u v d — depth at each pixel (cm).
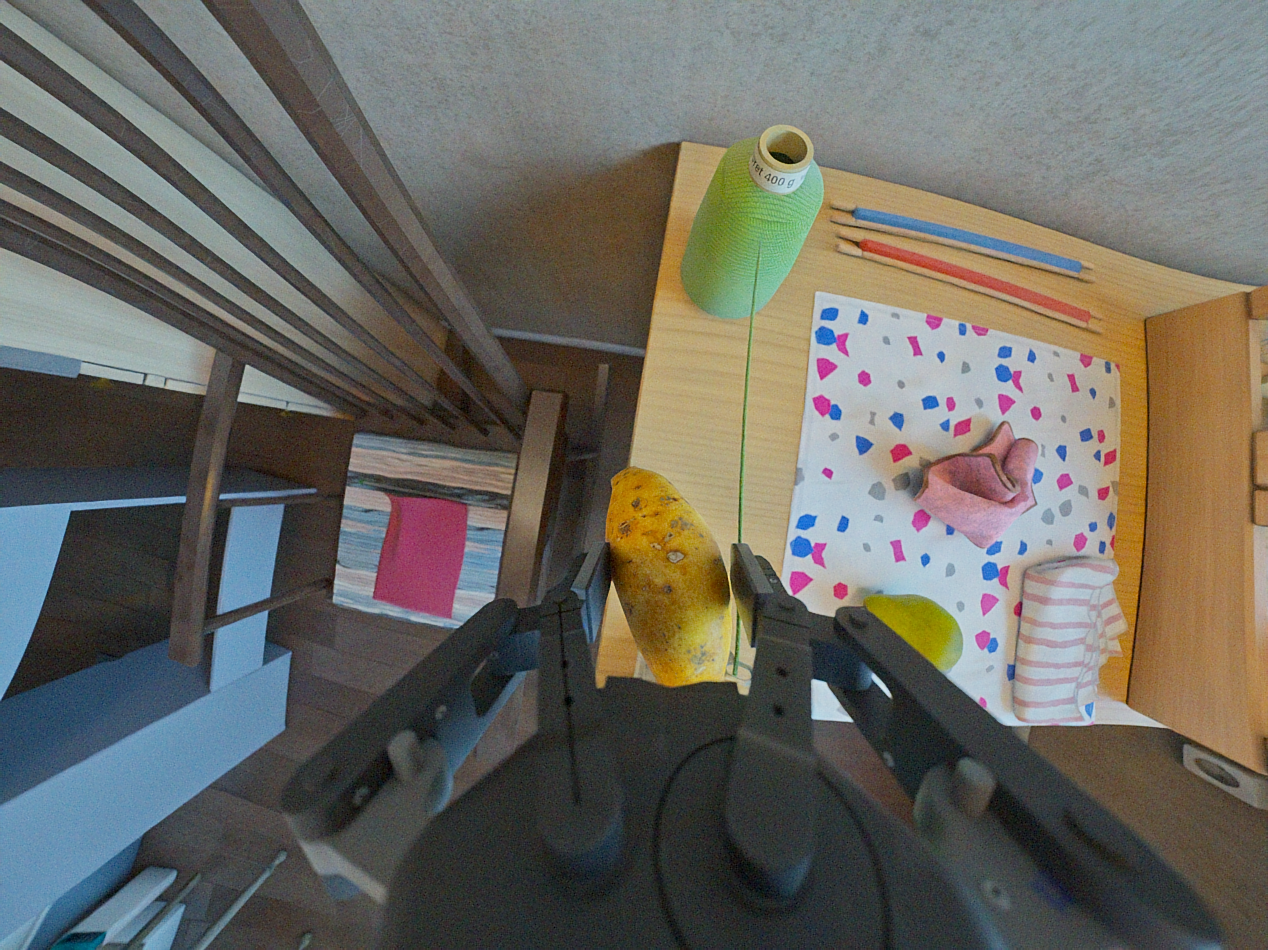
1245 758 22.6
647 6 22.2
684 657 10.5
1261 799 54.4
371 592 56.2
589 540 102.7
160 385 38.6
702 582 11.3
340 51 26.4
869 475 30.6
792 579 29.9
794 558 30.0
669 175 38.5
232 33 8.5
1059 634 27.2
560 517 103.2
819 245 32.4
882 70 23.4
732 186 19.7
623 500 14.4
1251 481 24.0
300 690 98.1
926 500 28.1
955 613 29.6
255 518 83.6
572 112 32.0
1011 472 27.2
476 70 28.3
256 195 45.8
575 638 7.1
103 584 99.9
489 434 61.4
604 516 103.3
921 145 28.7
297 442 104.6
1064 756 81.6
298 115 10.7
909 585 29.8
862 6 19.7
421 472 57.9
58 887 54.0
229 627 78.0
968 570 29.9
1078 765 78.0
